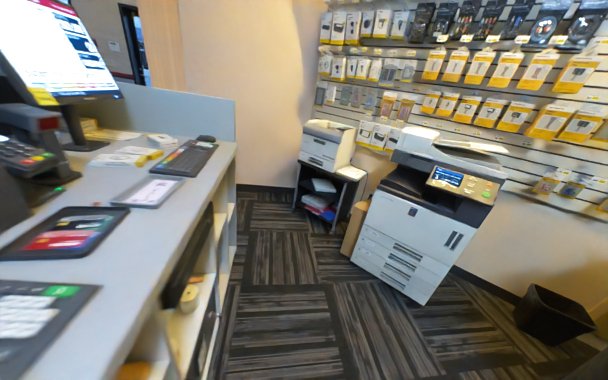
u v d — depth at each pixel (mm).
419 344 1261
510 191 1452
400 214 1352
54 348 268
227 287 1398
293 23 1877
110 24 3908
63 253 388
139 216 519
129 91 1046
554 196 1332
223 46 1887
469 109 1391
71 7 771
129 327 304
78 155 764
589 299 1385
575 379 742
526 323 1422
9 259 358
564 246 1384
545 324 1356
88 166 703
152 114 1110
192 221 540
